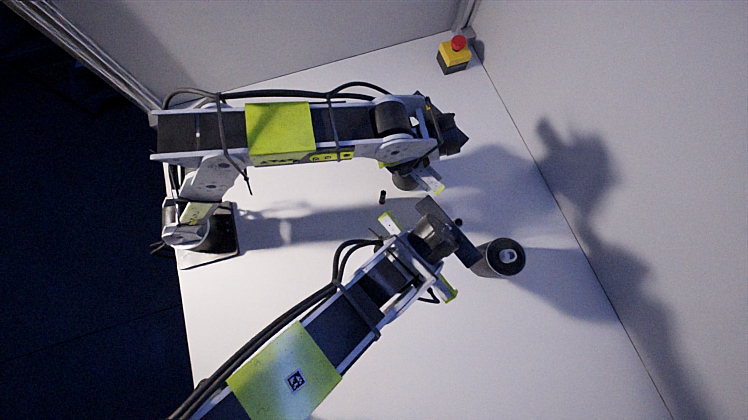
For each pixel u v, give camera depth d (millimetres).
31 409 1369
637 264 531
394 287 303
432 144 350
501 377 582
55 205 1652
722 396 460
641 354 583
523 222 670
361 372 587
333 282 285
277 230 671
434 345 600
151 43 599
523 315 614
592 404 567
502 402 570
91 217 1630
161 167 1711
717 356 449
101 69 587
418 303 623
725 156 368
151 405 1368
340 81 784
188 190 358
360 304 293
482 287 631
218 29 616
